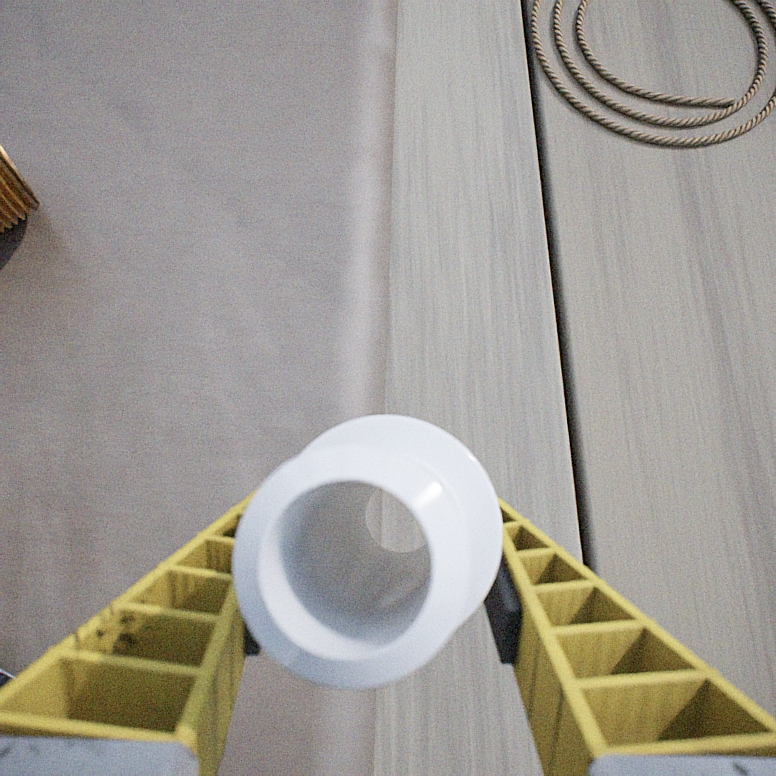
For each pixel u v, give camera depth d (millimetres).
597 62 226
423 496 53
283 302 195
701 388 193
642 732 71
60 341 188
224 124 213
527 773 160
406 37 229
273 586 55
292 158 210
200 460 180
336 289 197
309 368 189
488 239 206
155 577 84
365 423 90
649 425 189
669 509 182
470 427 187
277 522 54
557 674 69
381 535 176
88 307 192
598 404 190
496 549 86
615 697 69
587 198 212
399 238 204
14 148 208
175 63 220
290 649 52
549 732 71
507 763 161
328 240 202
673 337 198
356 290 197
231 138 211
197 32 224
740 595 175
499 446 185
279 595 56
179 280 195
